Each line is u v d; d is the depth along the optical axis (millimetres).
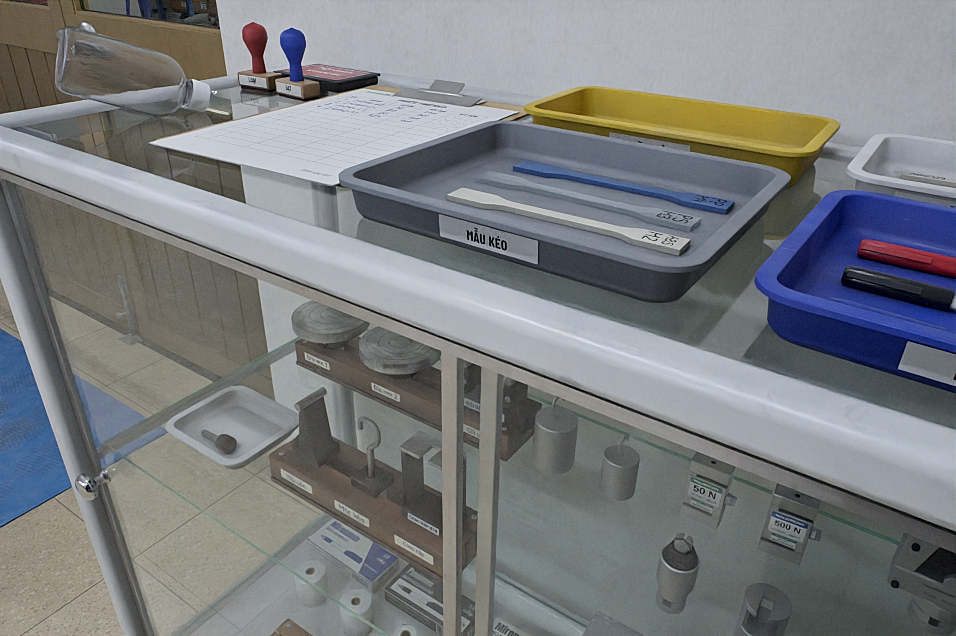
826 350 327
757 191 500
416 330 399
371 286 401
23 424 1730
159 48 1501
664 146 572
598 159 562
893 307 368
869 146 550
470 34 871
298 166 564
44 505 1495
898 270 409
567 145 574
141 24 1504
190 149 601
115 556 932
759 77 702
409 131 667
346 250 415
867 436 272
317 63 978
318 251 420
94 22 1601
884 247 411
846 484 282
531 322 347
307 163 571
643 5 739
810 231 389
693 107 667
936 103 627
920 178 556
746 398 295
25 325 752
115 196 529
